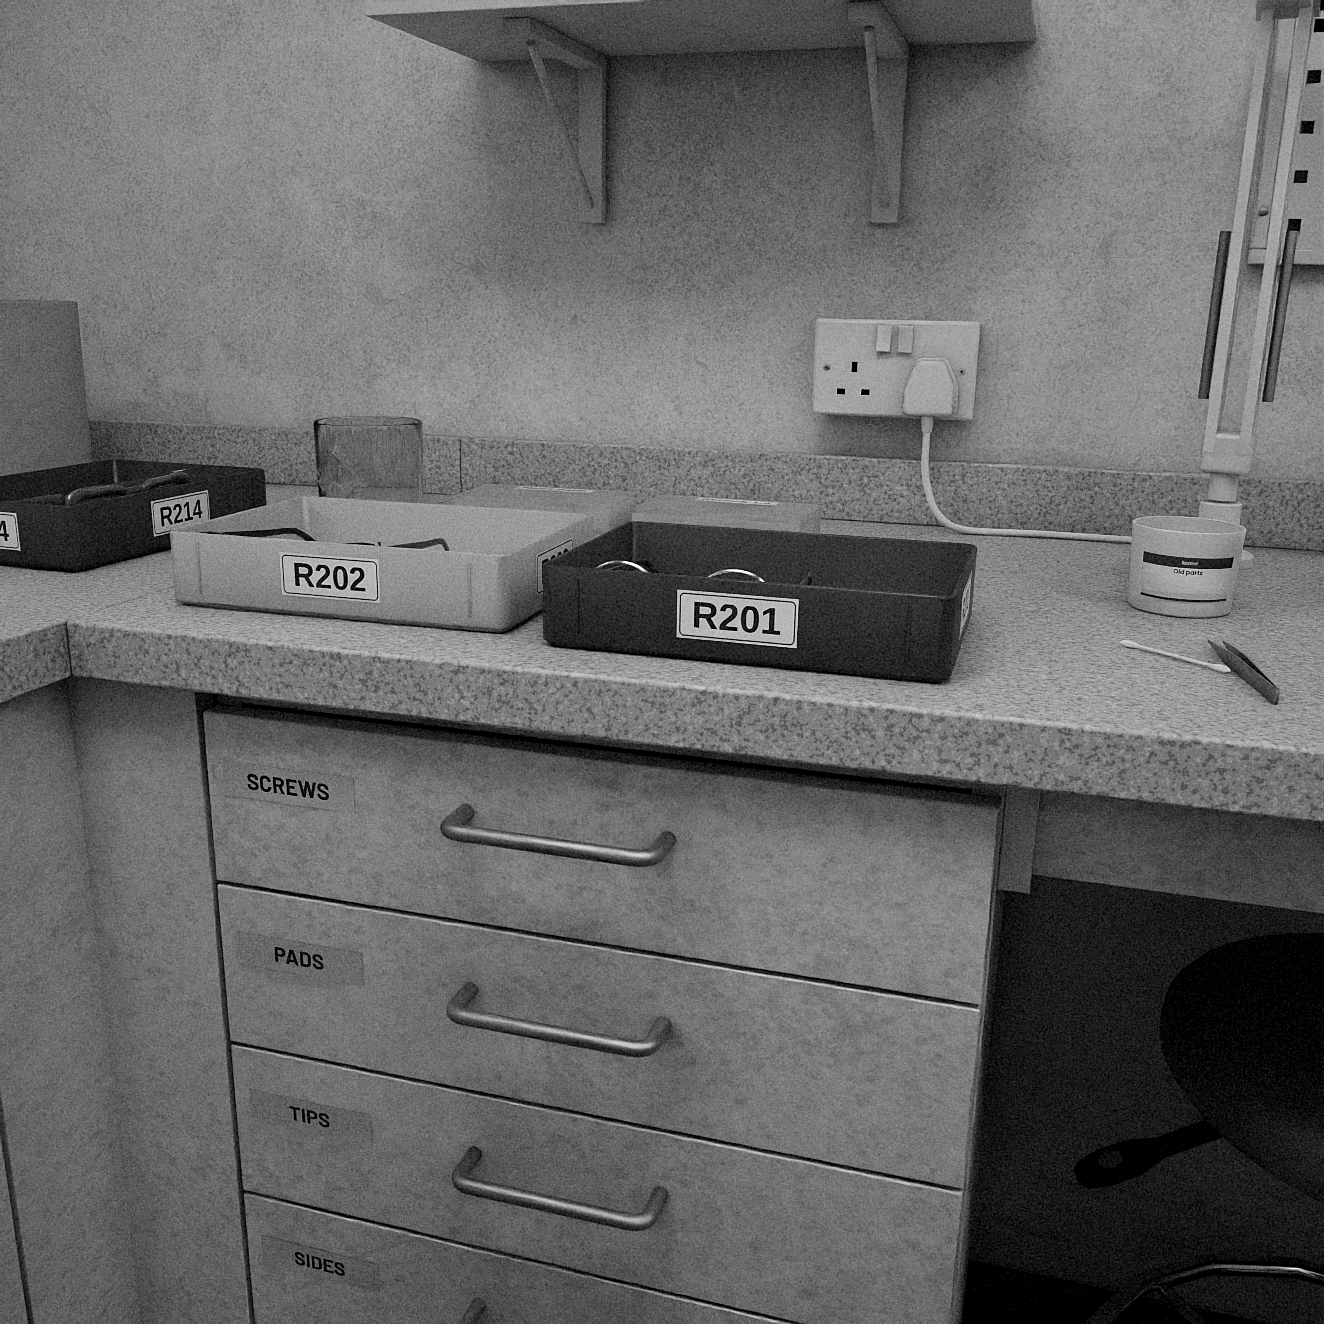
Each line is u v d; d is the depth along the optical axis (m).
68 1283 0.916
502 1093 0.841
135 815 0.873
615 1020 0.802
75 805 0.879
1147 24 1.083
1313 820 0.630
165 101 1.363
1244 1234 1.331
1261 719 0.665
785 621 0.729
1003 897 1.157
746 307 1.241
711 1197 0.814
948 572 0.862
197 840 0.862
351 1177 0.898
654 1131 0.815
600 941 0.790
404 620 0.824
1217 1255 1.189
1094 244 1.138
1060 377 1.174
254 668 0.789
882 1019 0.748
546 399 1.323
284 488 1.388
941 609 0.702
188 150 1.370
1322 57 1.039
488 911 0.809
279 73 1.318
